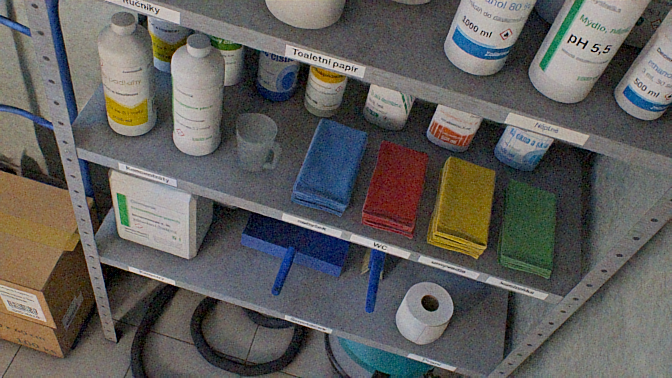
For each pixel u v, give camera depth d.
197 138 1.167
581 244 1.301
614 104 0.910
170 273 1.475
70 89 1.352
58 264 1.520
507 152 1.307
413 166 1.247
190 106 1.103
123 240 1.504
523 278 1.171
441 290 1.461
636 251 1.017
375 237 1.169
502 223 1.231
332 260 1.566
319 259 1.509
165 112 1.259
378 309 1.512
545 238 1.196
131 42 1.058
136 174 1.191
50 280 1.499
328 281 1.534
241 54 1.277
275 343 1.927
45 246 1.531
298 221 1.179
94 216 1.668
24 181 1.625
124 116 1.163
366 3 0.950
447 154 1.321
